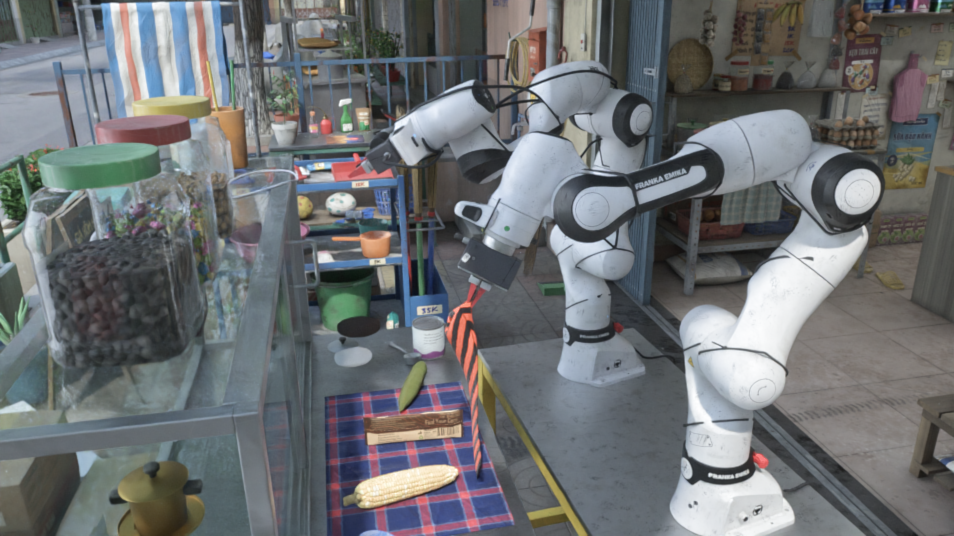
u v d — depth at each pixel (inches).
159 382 131.45
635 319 153.63
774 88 172.81
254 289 36.02
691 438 51.31
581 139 164.35
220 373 65.64
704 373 49.00
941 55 182.24
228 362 67.59
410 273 136.59
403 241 122.57
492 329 150.20
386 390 62.35
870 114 183.96
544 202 45.02
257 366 28.53
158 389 129.10
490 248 45.60
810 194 44.03
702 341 49.16
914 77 180.90
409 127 53.15
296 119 194.17
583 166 45.14
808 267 45.89
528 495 100.53
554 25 169.21
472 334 46.94
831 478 102.55
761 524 52.32
